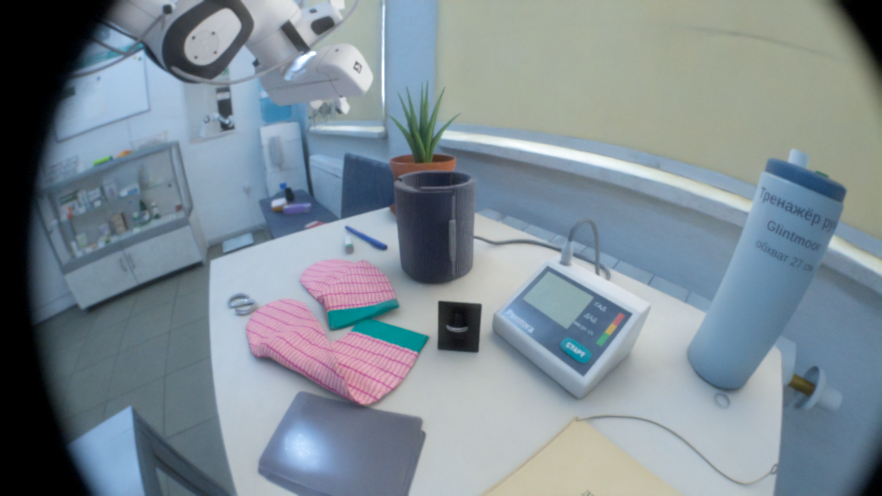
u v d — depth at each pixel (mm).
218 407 201
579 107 548
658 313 361
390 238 534
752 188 356
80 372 695
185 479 313
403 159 640
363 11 985
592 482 175
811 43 196
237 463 162
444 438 213
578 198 650
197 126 1622
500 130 711
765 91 288
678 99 403
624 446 202
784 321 186
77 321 972
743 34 272
